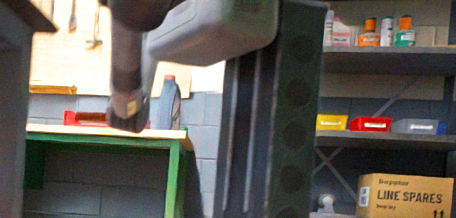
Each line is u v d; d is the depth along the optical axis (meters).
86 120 3.198
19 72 1.023
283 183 1.191
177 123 3.370
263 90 1.216
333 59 3.048
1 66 1.032
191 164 3.583
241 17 1.105
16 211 1.050
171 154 2.950
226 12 1.095
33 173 3.575
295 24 1.184
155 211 3.639
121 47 1.192
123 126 1.372
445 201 2.881
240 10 1.103
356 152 3.345
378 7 3.315
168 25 1.231
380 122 2.895
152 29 0.913
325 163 3.379
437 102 3.240
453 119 3.219
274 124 1.180
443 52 2.782
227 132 1.340
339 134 2.899
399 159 3.287
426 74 3.210
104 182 3.722
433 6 3.244
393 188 2.929
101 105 3.728
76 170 3.769
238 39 1.125
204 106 3.563
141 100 1.323
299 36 1.187
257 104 1.232
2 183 1.031
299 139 1.197
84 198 3.756
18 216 1.062
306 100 1.198
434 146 2.987
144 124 1.373
